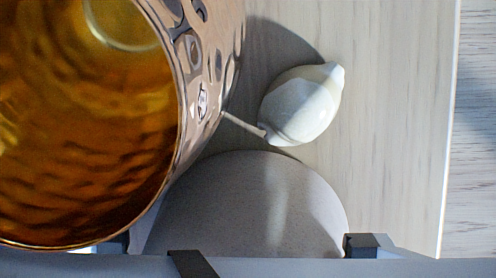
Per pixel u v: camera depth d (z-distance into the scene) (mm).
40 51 245
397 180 271
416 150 266
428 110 259
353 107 261
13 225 169
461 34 530
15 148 211
